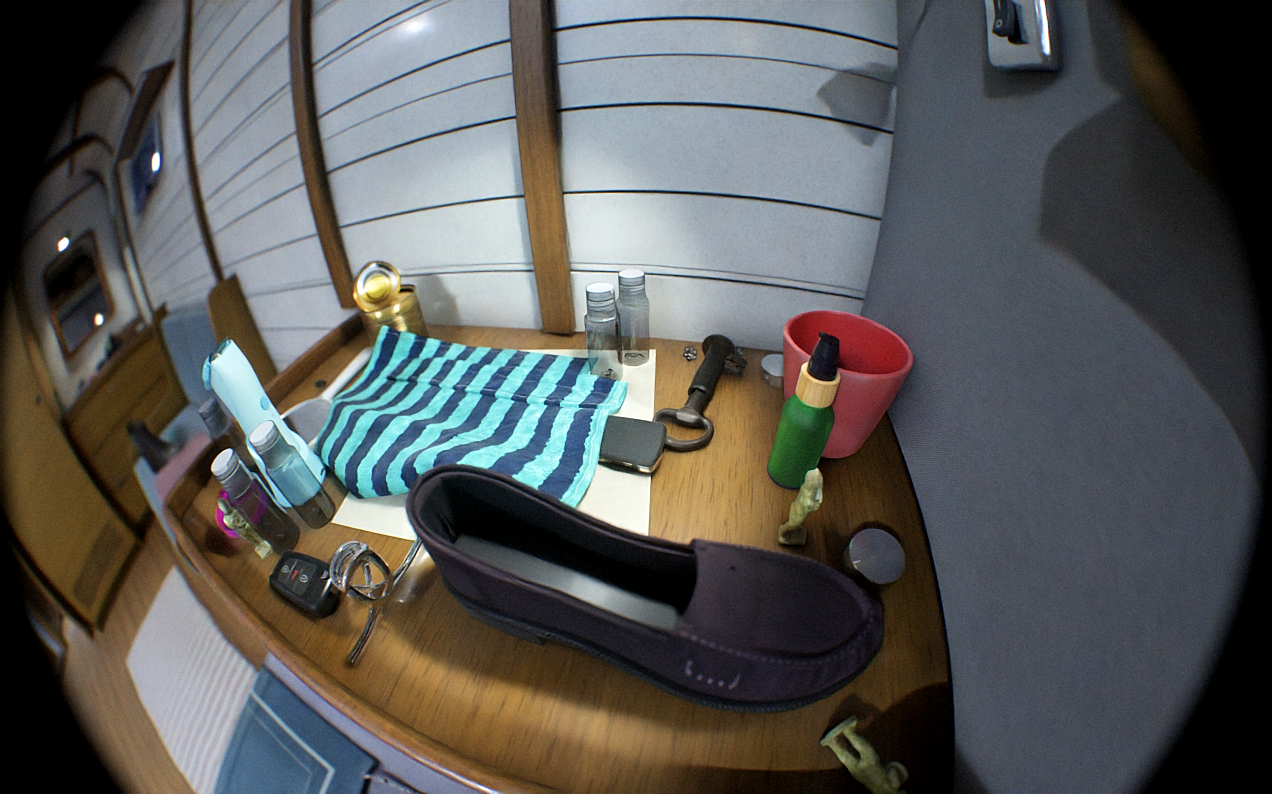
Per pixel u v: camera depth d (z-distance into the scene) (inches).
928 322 9.30
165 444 25.66
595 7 9.70
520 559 8.16
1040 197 3.92
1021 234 4.79
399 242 18.18
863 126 10.73
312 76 11.63
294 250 19.81
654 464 11.67
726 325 17.53
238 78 10.57
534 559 8.18
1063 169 3.02
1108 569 2.23
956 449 7.45
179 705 14.68
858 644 6.15
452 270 18.74
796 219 13.76
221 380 7.69
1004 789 2.00
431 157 14.85
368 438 11.87
